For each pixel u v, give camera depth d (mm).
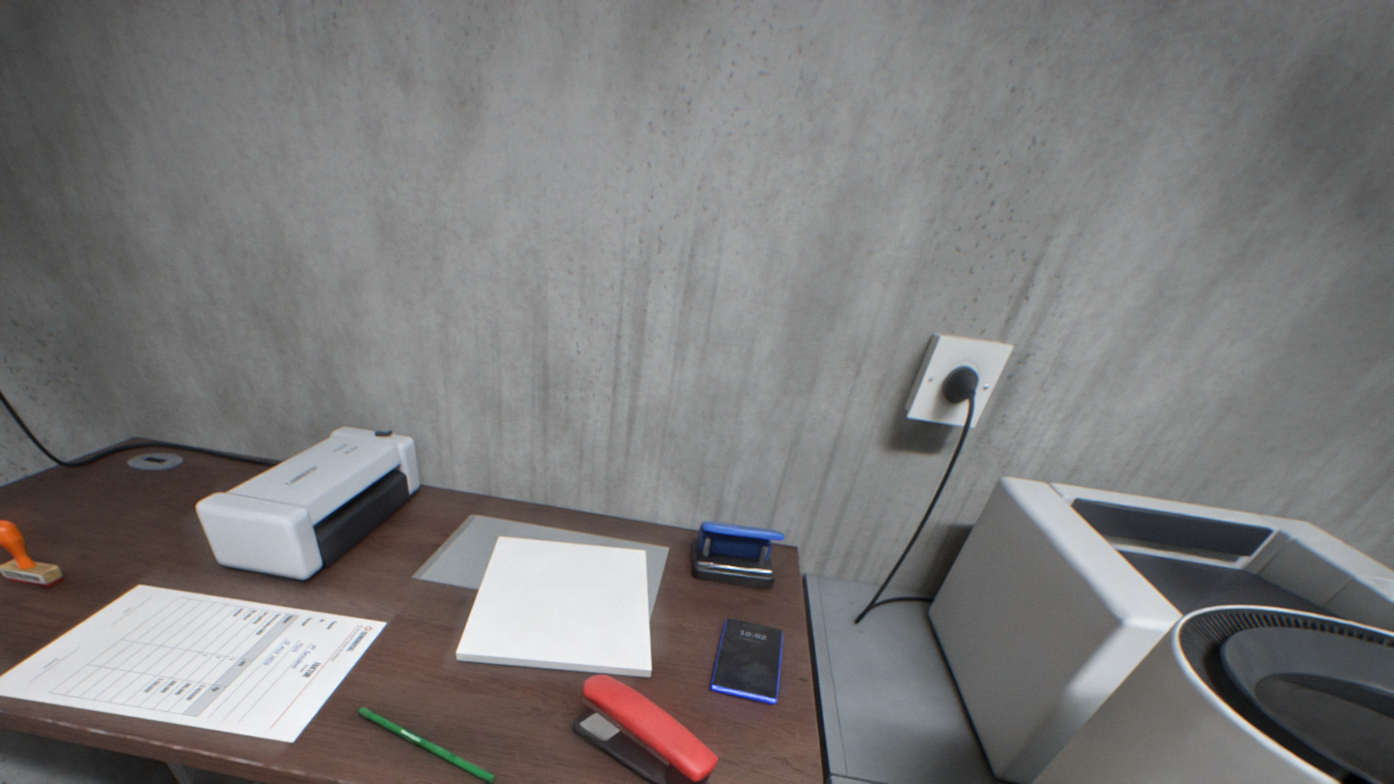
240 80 676
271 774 501
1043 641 580
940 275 678
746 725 590
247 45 655
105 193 774
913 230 657
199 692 551
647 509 925
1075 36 549
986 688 666
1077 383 721
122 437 993
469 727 551
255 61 663
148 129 721
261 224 765
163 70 682
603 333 777
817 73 593
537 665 622
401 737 533
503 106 650
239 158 724
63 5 661
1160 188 603
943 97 589
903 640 818
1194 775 290
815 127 618
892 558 906
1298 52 533
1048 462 783
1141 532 695
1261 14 523
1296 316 647
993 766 622
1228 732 276
